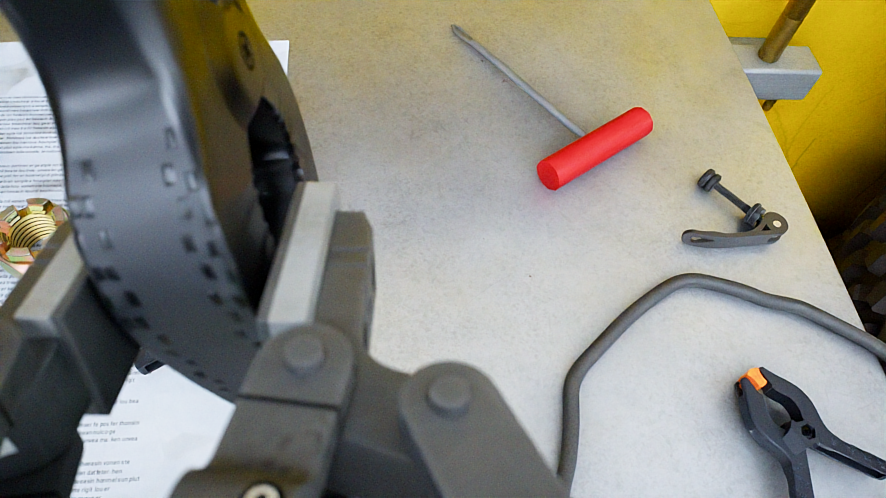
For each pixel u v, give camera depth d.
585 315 0.377
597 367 0.360
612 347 0.368
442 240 0.397
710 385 0.360
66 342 0.089
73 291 0.090
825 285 0.403
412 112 0.453
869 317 0.652
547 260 0.396
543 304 0.379
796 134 0.773
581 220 0.414
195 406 0.330
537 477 0.068
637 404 0.350
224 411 0.330
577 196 0.424
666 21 0.532
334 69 0.469
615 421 0.344
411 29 0.500
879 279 0.653
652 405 0.351
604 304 0.382
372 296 0.109
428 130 0.445
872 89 0.715
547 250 0.400
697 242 0.407
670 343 0.372
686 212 0.425
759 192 0.440
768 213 0.412
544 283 0.387
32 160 0.404
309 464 0.068
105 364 0.098
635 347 0.369
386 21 0.503
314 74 0.465
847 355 0.377
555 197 0.422
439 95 0.464
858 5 0.611
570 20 0.522
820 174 0.849
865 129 0.775
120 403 0.327
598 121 0.463
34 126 0.419
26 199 0.352
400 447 0.076
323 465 0.070
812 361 0.373
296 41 0.482
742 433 0.346
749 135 0.469
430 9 0.515
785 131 0.767
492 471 0.068
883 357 0.373
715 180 0.424
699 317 0.383
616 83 0.486
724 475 0.333
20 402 0.079
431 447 0.070
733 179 0.444
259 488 0.060
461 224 0.405
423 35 0.497
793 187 0.445
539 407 0.345
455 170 0.428
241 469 0.067
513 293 0.381
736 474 0.334
